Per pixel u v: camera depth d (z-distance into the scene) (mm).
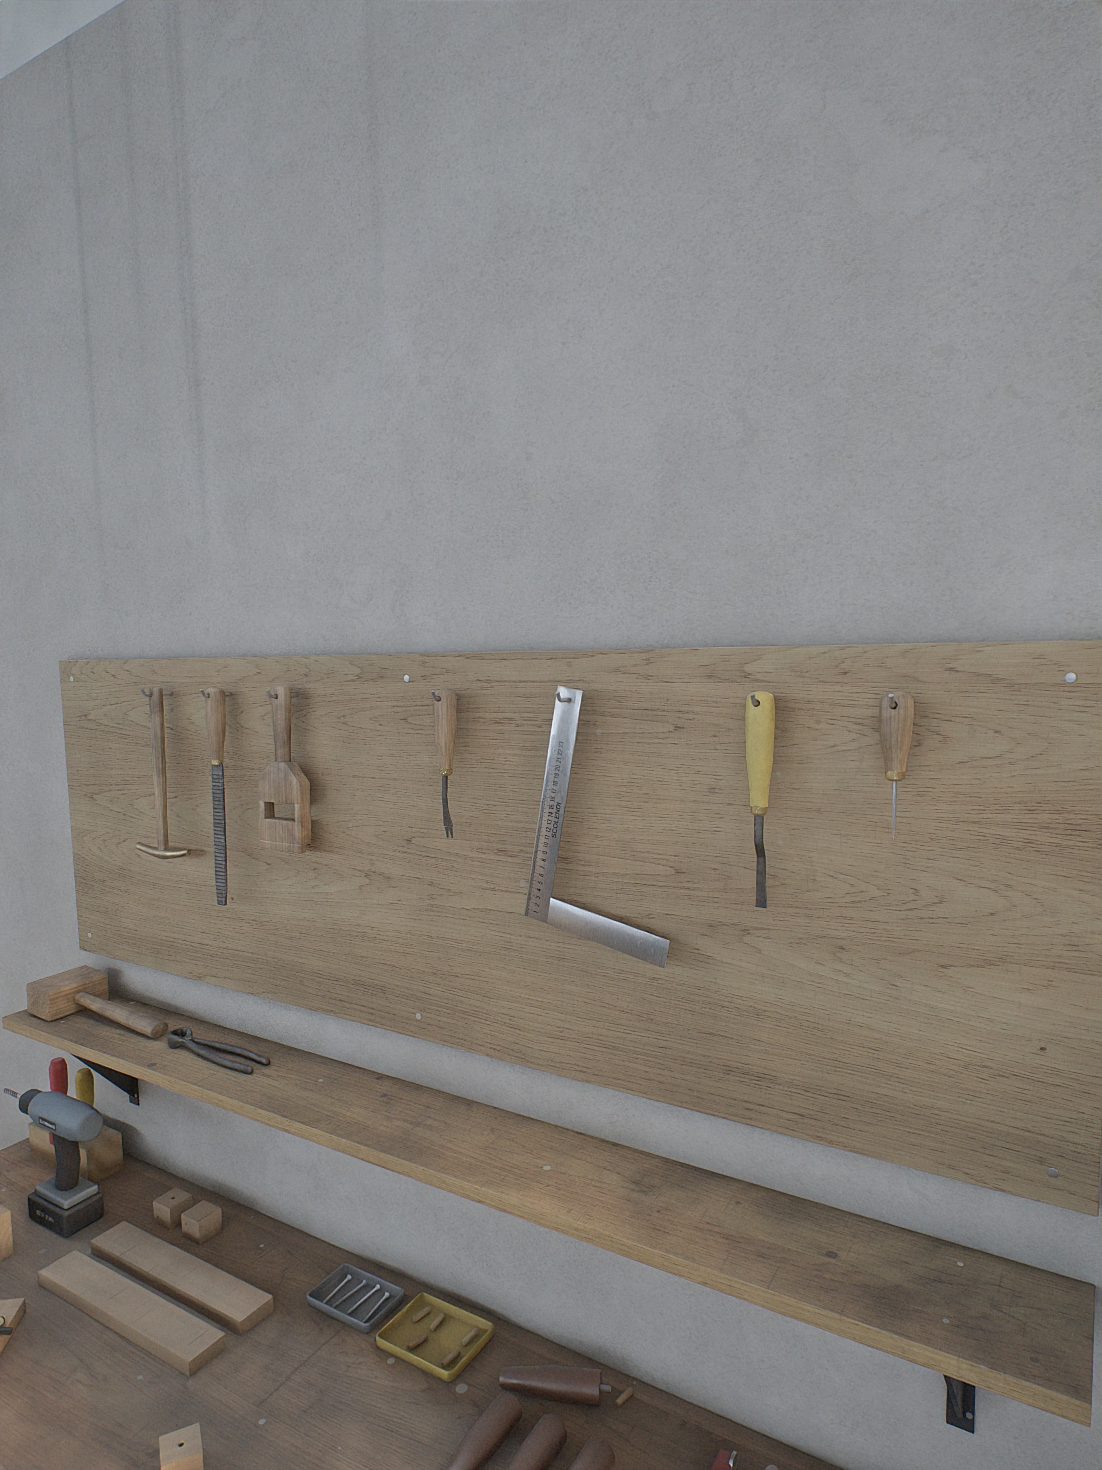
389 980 1353
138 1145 1764
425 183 1208
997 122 863
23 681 1821
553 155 1107
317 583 1378
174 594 1554
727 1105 1086
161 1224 1554
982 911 919
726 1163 1113
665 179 1037
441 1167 1143
